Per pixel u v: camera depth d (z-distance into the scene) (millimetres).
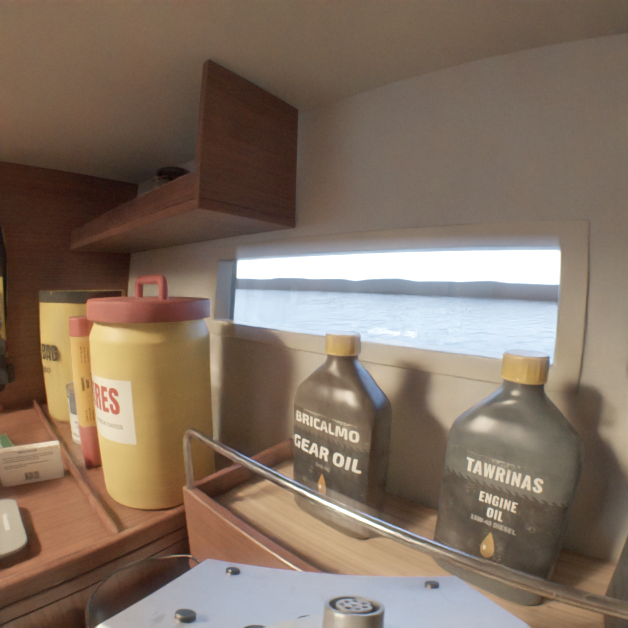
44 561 299
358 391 333
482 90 358
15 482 426
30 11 251
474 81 363
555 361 310
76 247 777
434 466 397
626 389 269
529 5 252
